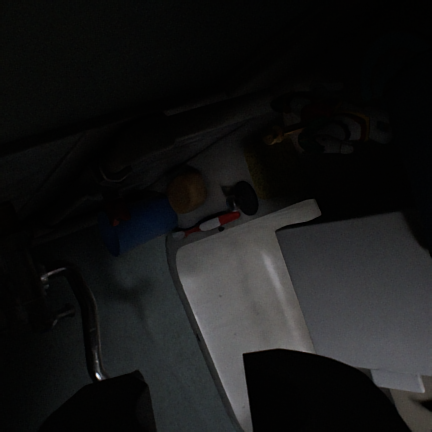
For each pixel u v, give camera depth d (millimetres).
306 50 435
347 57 443
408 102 260
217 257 1029
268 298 1053
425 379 480
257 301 1046
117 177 540
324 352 442
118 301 1020
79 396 168
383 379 403
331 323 424
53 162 513
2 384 915
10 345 932
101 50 322
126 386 169
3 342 929
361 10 379
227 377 1008
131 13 288
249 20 372
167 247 1009
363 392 133
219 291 1027
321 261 411
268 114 678
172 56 385
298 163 612
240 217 794
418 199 276
